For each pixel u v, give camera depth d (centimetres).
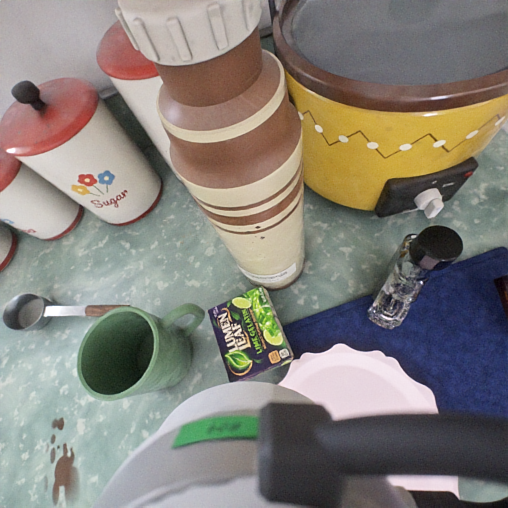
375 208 31.9
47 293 39.3
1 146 28.6
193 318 30.8
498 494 22.8
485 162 35.6
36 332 37.0
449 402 25.6
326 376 28.2
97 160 31.2
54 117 28.2
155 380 24.6
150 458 5.0
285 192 16.7
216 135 12.2
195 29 9.0
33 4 30.4
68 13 32.0
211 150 12.9
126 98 29.1
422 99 18.9
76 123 27.8
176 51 9.6
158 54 10.0
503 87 18.3
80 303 37.6
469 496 23.1
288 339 30.5
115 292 37.4
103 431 30.3
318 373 28.4
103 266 39.5
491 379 25.8
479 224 32.4
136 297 36.5
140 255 39.2
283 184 15.9
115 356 28.9
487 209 33.0
